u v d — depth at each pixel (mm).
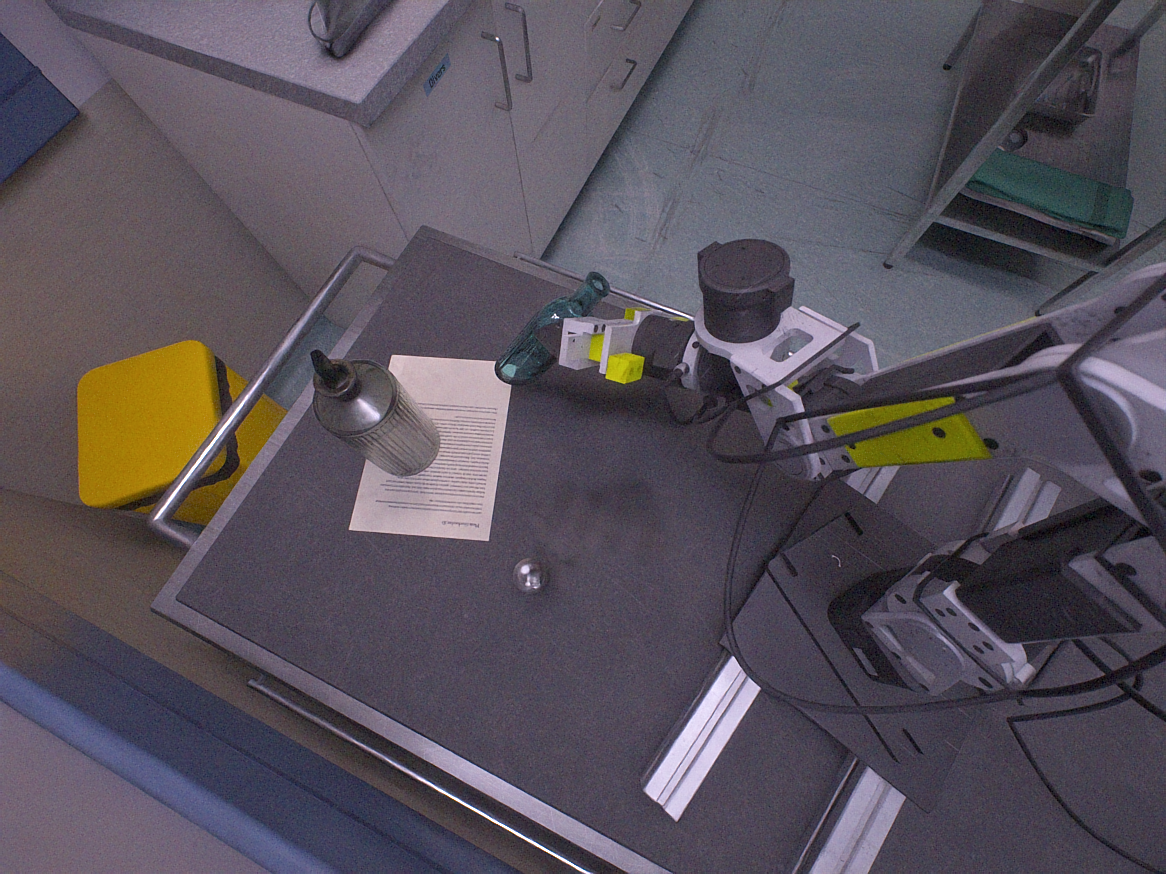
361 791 478
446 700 511
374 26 734
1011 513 531
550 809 484
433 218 965
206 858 348
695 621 535
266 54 715
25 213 845
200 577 557
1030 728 496
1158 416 158
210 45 723
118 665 494
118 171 941
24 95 776
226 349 1300
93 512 1106
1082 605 227
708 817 474
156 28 738
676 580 550
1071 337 223
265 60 710
